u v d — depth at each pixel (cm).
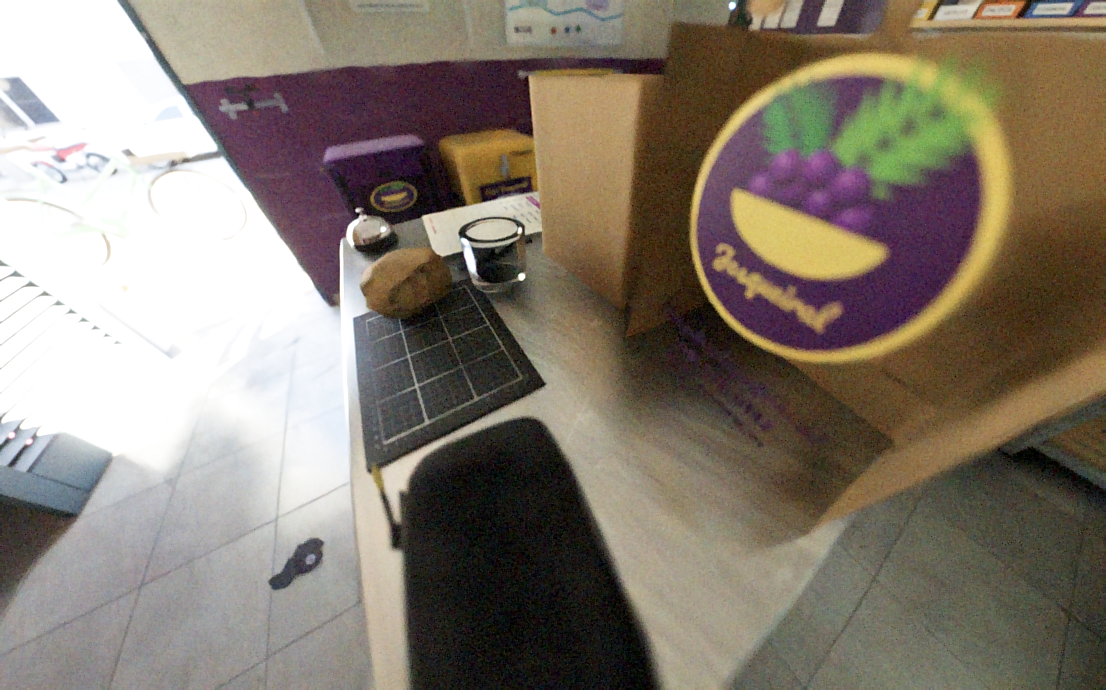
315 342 158.2
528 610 14.3
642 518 21.4
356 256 51.4
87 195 200.8
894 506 94.4
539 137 37.5
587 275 42.6
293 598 79.3
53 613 73.7
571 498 18.3
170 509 95.5
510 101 169.6
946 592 77.1
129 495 98.3
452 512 17.5
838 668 67.9
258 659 69.7
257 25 104.0
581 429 26.8
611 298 39.7
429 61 139.4
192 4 92.9
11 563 81.7
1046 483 96.6
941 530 88.4
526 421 22.3
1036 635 69.0
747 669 68.9
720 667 15.6
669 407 28.3
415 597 14.7
